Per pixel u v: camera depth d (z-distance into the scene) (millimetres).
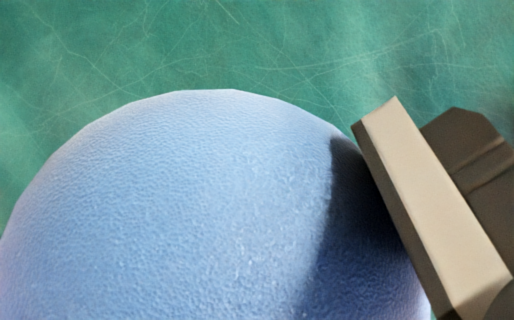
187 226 65
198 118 75
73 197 70
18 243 72
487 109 363
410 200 59
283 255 65
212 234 64
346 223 70
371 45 372
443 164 67
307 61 380
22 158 424
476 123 68
